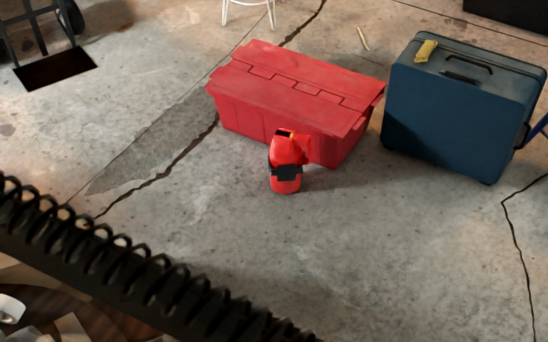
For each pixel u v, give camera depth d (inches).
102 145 143.04
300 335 16.18
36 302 90.23
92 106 149.71
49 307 89.77
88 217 17.96
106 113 148.41
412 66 121.83
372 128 144.80
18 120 147.55
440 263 125.16
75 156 141.38
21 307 86.99
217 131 144.90
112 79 154.58
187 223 131.14
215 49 160.00
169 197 134.84
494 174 131.46
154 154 141.57
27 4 146.97
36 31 152.60
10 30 164.97
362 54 158.30
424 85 123.44
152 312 21.00
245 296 16.89
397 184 135.96
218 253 127.07
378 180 136.62
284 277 123.88
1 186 19.05
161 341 102.55
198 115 147.97
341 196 134.41
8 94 152.23
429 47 122.39
